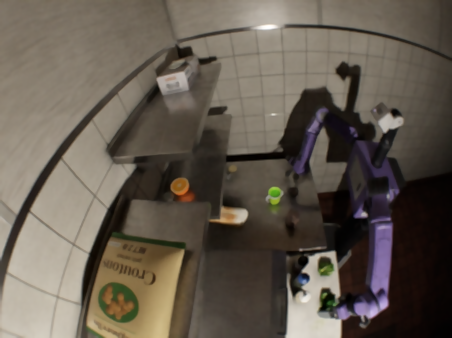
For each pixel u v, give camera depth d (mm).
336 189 1926
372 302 270
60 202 330
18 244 188
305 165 1041
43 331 141
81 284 326
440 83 769
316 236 965
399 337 602
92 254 398
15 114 210
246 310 628
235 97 1291
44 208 280
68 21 299
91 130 451
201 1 838
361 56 913
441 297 567
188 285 364
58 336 173
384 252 331
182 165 936
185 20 927
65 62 330
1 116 173
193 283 366
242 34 971
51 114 312
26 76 222
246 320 595
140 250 379
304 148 1008
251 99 1289
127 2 531
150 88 773
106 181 504
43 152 292
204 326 597
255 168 1425
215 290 716
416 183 1712
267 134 1494
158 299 298
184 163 944
